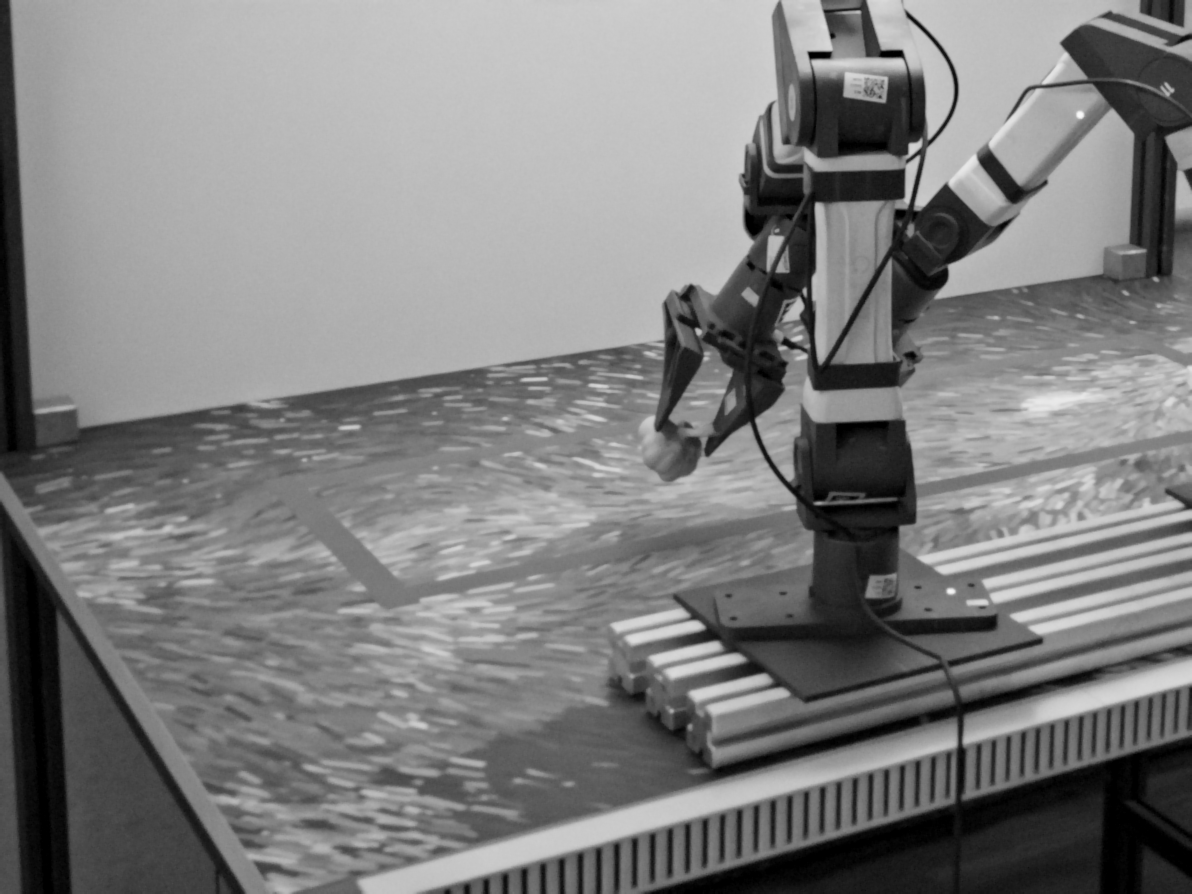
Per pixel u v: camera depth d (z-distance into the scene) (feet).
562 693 5.270
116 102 6.897
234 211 7.148
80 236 6.913
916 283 6.530
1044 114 6.266
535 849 4.594
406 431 7.041
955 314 8.428
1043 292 8.749
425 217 7.487
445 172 7.495
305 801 4.751
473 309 7.635
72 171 6.866
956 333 8.187
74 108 6.836
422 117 7.419
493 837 4.619
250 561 6.007
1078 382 7.648
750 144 6.004
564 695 5.260
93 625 5.655
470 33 7.454
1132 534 5.978
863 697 5.090
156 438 6.938
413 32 7.351
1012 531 6.313
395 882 4.461
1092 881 10.100
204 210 7.098
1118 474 6.777
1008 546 5.870
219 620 5.636
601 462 6.799
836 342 5.208
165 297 7.082
